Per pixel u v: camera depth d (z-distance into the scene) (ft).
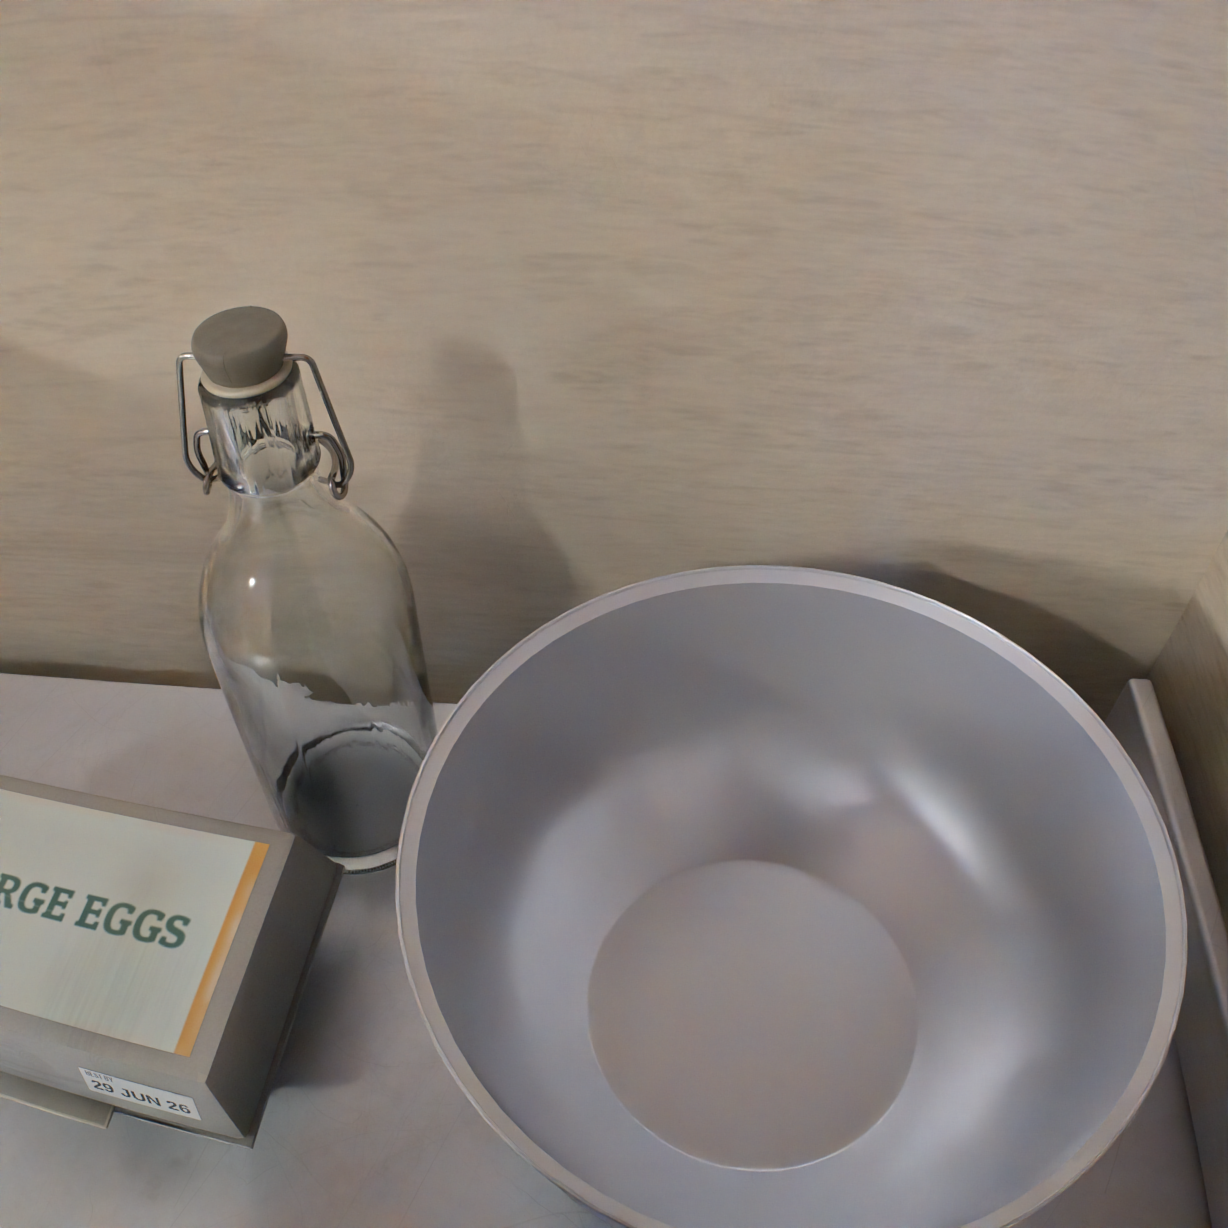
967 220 1.108
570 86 1.030
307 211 1.141
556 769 1.325
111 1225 1.077
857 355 1.243
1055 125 1.021
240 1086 1.038
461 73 1.023
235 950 1.082
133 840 1.165
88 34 0.990
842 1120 1.186
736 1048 1.247
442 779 1.089
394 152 1.088
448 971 1.089
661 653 1.314
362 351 1.274
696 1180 1.117
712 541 1.473
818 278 1.173
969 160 1.058
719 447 1.355
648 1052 1.243
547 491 1.423
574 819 1.357
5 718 1.554
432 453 1.385
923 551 1.464
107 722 1.556
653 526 1.458
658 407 1.315
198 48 1.005
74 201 1.132
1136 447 1.311
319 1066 1.223
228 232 1.161
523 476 1.406
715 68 1.008
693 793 1.420
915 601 1.241
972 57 0.979
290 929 1.154
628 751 1.385
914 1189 1.064
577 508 1.442
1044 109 1.010
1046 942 1.198
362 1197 1.121
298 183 1.116
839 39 0.978
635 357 1.264
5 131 1.067
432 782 1.069
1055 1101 1.035
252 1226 1.090
